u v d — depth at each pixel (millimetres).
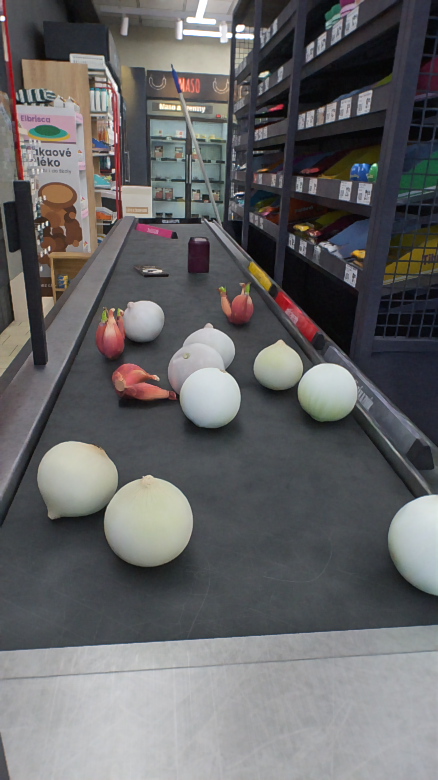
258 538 501
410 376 1044
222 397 663
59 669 362
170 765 306
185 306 1313
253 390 834
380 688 358
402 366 1032
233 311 1149
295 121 1535
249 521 524
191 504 547
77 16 6933
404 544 421
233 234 3170
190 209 8083
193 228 2956
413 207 1451
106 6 6511
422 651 399
